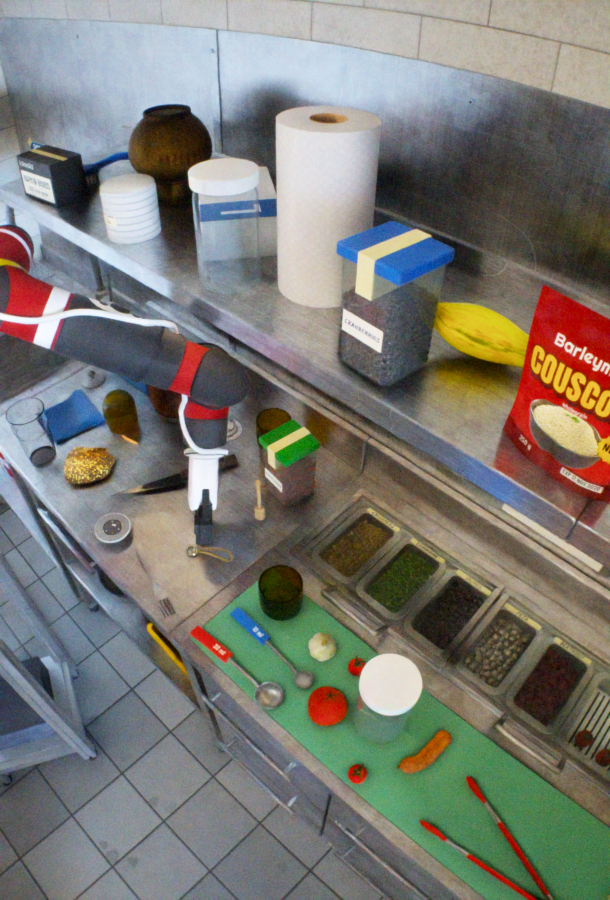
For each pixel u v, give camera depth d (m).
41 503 1.600
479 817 0.813
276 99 0.933
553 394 0.531
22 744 1.549
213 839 1.524
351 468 1.322
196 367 0.891
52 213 1.002
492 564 1.147
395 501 1.257
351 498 1.229
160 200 1.006
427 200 0.849
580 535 0.539
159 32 1.023
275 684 0.955
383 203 0.908
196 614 1.062
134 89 1.171
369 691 0.805
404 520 1.190
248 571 1.130
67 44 1.247
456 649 1.013
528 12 0.598
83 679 1.858
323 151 0.625
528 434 0.575
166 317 1.565
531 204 0.737
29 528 2.045
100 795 1.593
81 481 1.260
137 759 1.681
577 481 0.549
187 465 1.319
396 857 0.962
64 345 0.808
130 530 1.190
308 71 0.857
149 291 1.596
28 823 1.512
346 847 1.236
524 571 1.101
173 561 1.141
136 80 1.150
